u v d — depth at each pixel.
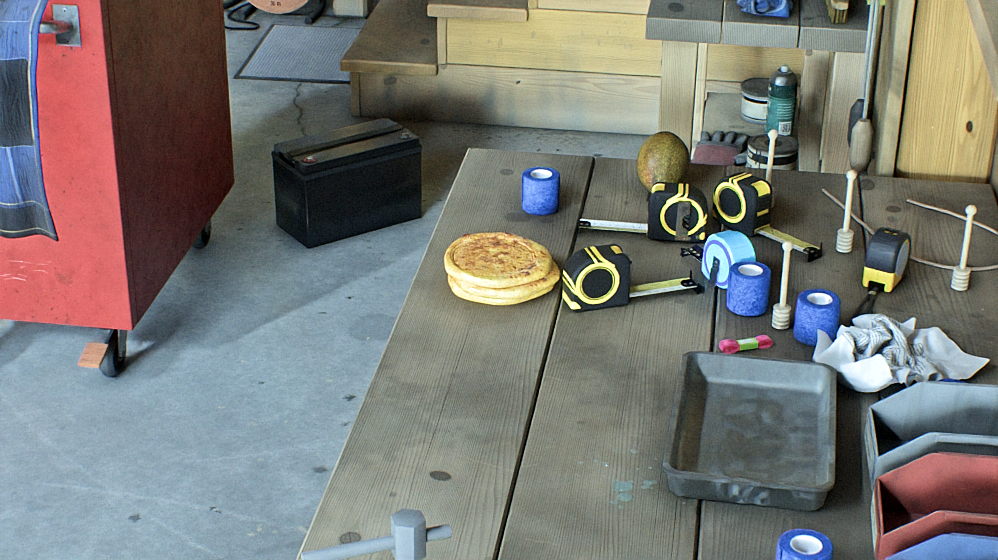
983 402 1.754
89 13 3.158
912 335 1.984
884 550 1.577
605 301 2.037
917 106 2.401
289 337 3.726
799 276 2.125
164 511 3.142
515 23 4.669
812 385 1.870
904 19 2.317
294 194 4.093
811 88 4.136
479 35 4.701
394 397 1.860
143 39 3.391
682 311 2.041
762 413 1.830
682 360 1.867
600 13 4.621
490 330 1.995
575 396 1.865
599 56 4.677
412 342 1.968
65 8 3.155
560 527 1.649
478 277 2.036
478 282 2.034
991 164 2.430
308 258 4.066
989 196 2.346
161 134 3.547
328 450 3.331
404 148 4.160
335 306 3.855
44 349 3.667
